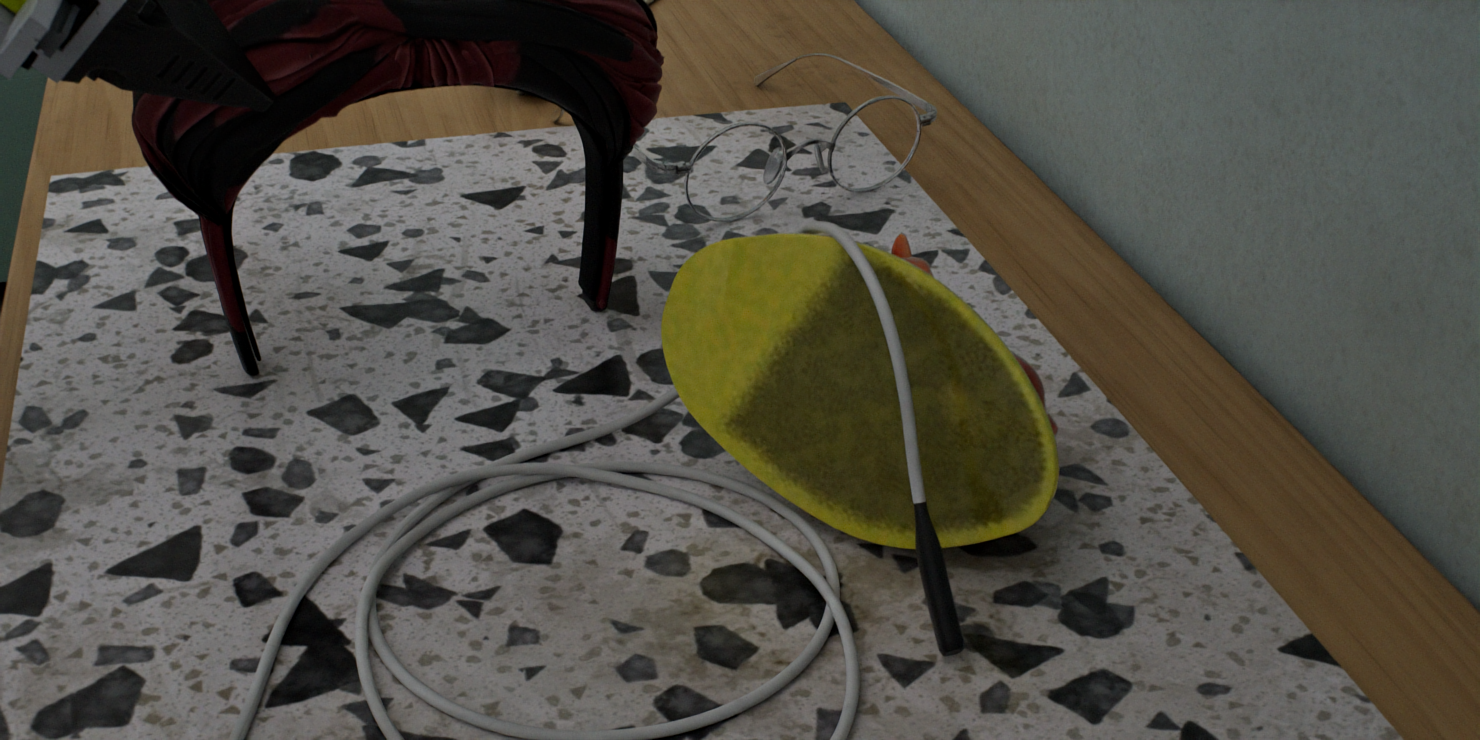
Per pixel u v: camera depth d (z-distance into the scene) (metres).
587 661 0.492
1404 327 0.563
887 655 0.497
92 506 0.550
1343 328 0.597
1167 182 0.706
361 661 0.481
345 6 0.568
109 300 0.671
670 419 0.605
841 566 0.534
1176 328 0.674
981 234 0.742
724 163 0.798
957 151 0.820
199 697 0.473
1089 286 0.703
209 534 0.539
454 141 0.814
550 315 0.668
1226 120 0.656
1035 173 0.829
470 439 0.591
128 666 0.483
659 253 0.717
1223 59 0.652
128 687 0.475
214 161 0.561
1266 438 0.605
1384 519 0.563
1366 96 0.567
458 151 0.804
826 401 0.536
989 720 0.474
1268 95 0.625
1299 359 0.627
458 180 0.776
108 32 0.491
